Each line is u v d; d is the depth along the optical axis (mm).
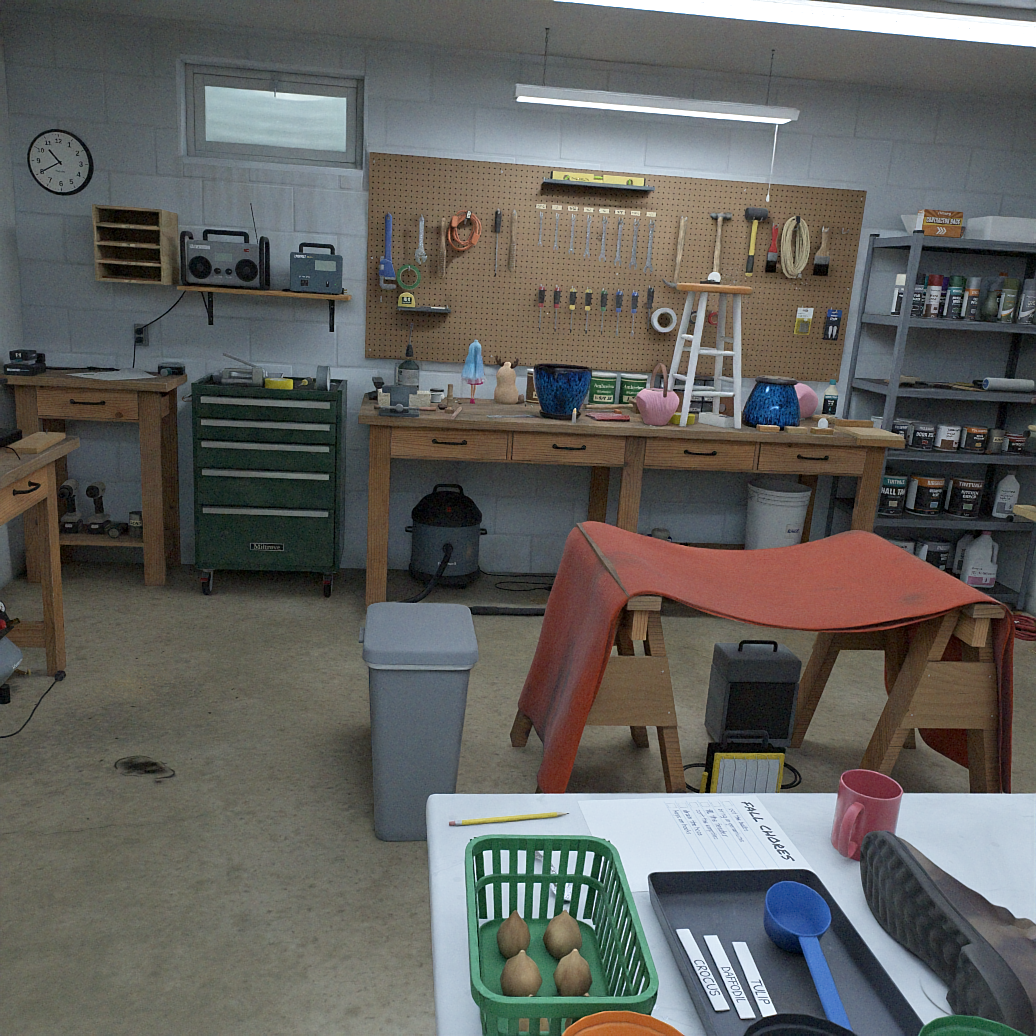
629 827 1342
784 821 1385
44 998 1951
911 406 4979
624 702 2568
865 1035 989
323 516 4254
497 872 1108
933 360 4929
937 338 4904
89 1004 1942
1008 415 5048
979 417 5036
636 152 4507
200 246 4188
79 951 2086
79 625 3898
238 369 4180
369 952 2136
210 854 2451
